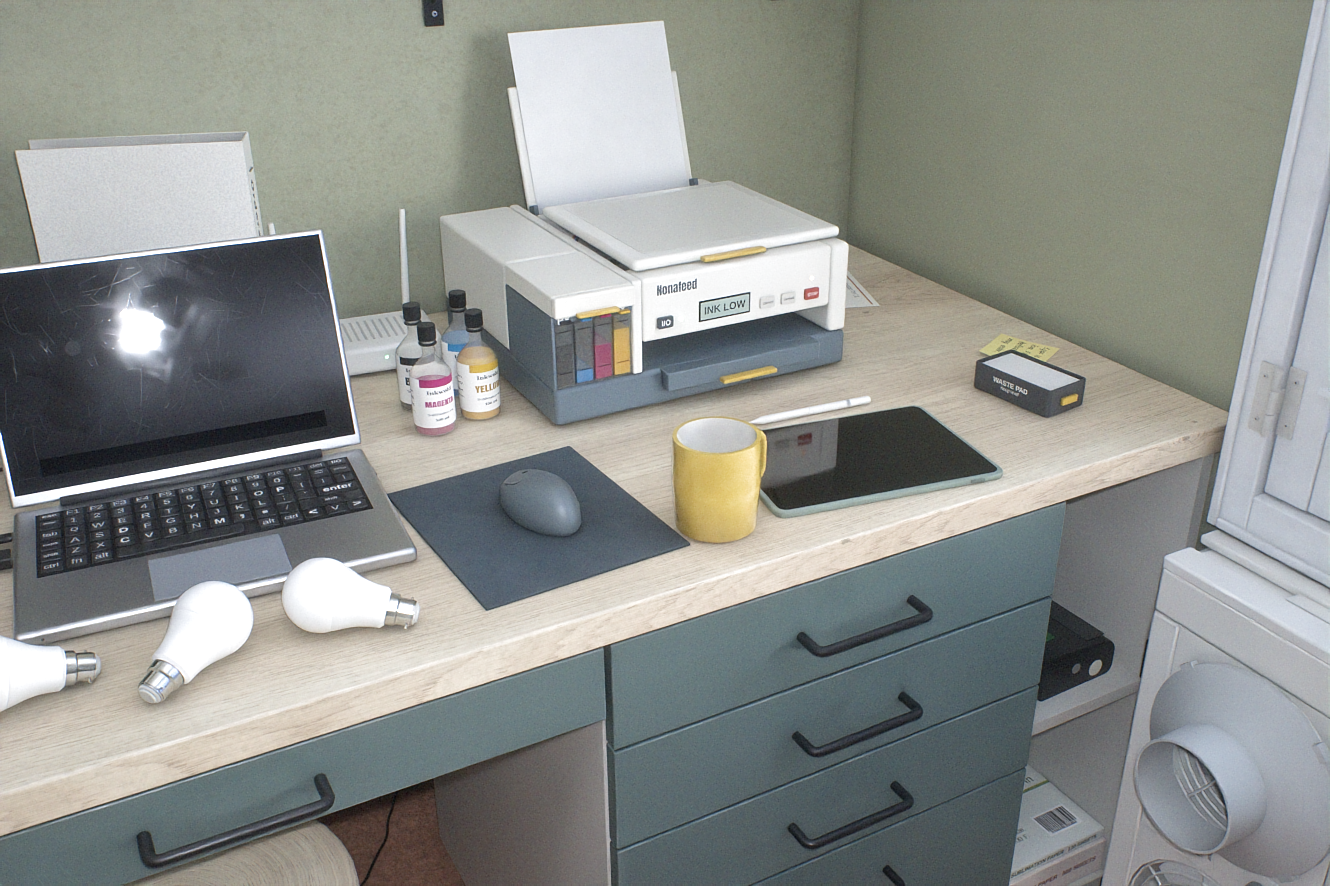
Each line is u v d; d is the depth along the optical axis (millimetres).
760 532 1166
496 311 1446
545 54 1578
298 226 1579
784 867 1299
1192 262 1431
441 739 1020
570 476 1260
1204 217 1404
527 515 1157
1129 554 1542
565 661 1052
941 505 1211
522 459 1294
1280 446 1322
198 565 1087
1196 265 1427
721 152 1834
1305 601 1278
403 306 1364
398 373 1390
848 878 1359
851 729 1266
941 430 1343
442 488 1239
